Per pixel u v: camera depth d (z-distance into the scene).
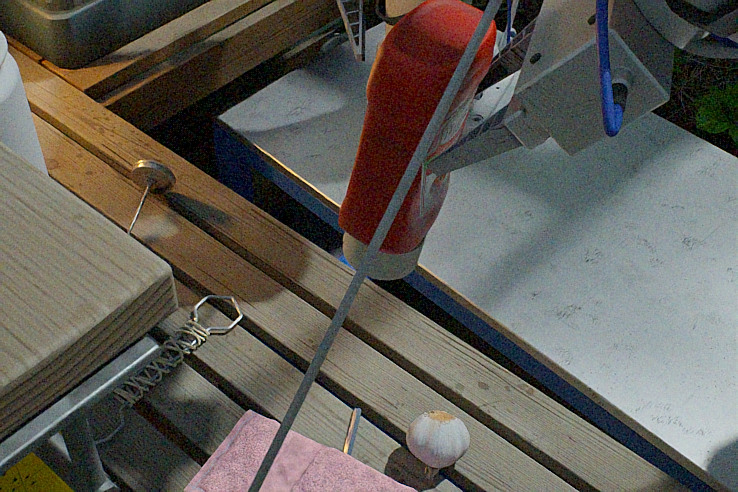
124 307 0.224
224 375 0.903
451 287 1.178
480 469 0.837
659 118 1.416
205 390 0.890
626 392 1.072
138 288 0.226
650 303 1.164
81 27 1.205
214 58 1.325
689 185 1.314
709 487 1.013
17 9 1.221
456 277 1.189
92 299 0.223
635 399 1.066
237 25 1.348
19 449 0.214
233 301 0.958
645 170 1.334
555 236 1.241
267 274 1.090
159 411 0.873
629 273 1.198
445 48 0.522
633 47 0.442
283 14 1.392
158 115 1.294
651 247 1.230
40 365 0.212
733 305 1.164
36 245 0.235
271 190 2.170
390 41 0.514
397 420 0.871
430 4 0.550
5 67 0.905
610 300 1.167
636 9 0.467
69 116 1.168
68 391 0.224
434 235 1.239
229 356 0.918
